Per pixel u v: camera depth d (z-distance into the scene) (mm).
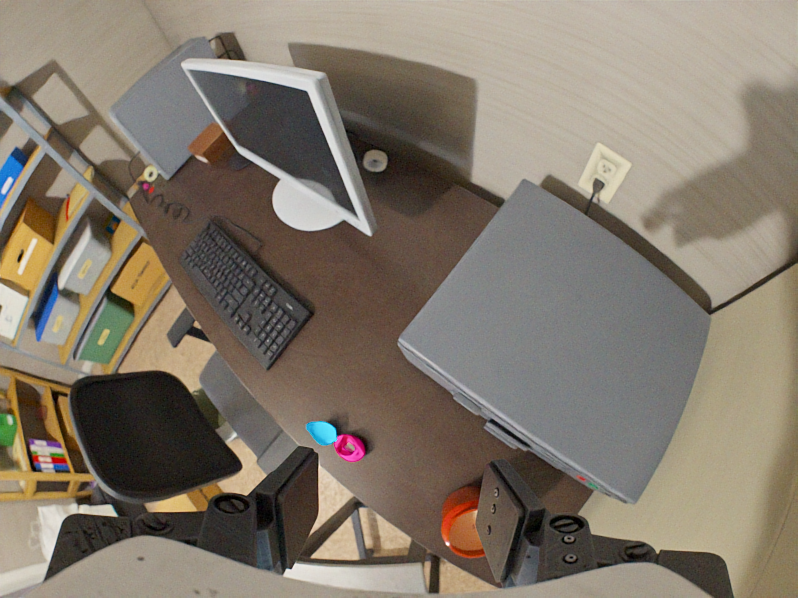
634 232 485
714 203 293
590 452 308
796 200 145
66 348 1141
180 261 697
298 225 684
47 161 791
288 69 285
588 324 370
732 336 300
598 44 264
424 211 665
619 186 438
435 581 763
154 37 952
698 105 214
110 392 600
